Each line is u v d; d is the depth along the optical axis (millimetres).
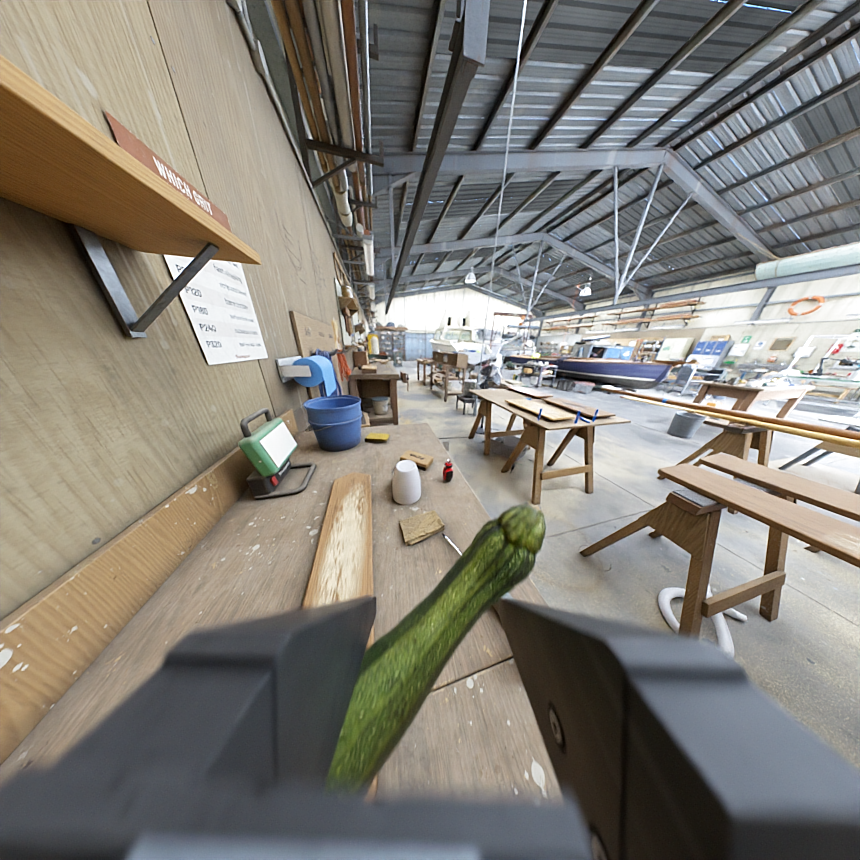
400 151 3836
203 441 463
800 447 2835
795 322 7235
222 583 346
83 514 273
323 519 476
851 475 2189
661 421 3749
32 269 247
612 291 12172
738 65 3250
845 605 1048
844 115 3869
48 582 241
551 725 65
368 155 1708
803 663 847
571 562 1225
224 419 530
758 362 8010
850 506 715
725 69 3384
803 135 4240
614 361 5758
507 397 2202
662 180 5689
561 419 1555
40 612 223
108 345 312
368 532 427
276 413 795
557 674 62
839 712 732
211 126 565
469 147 4013
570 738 56
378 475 642
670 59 3104
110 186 206
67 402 267
